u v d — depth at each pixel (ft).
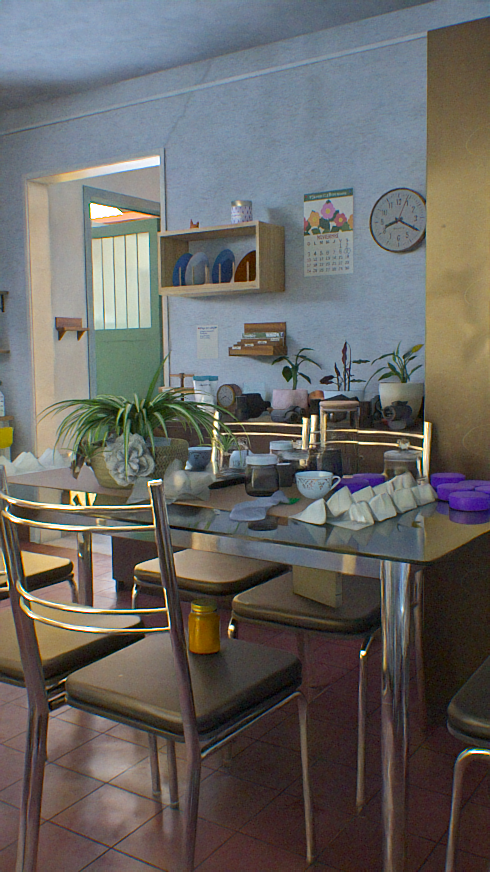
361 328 11.659
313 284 12.018
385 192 11.289
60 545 15.474
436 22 10.707
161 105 13.250
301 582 7.040
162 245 12.639
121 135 13.757
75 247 16.224
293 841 6.003
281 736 7.650
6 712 8.248
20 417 15.705
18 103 14.771
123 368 20.229
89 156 14.186
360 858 5.790
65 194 15.945
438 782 6.796
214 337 13.057
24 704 8.431
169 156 13.249
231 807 6.464
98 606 11.693
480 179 7.173
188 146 13.028
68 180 15.125
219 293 12.507
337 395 10.372
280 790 6.705
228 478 6.737
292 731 7.748
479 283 7.255
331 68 11.572
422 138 10.940
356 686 8.771
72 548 15.220
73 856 5.859
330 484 6.105
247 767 7.085
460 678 7.664
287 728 7.811
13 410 15.797
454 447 7.507
